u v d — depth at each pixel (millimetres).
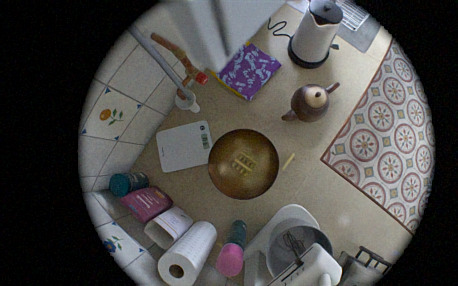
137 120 487
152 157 610
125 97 393
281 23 649
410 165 1514
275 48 640
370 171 1511
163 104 553
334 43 643
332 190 602
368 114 1549
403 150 1525
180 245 402
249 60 611
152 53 286
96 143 386
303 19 473
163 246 445
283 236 523
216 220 594
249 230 592
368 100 1559
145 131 556
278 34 638
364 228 591
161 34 116
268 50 640
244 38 112
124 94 386
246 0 83
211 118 620
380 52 643
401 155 1523
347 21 633
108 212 450
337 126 618
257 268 456
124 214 501
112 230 405
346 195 600
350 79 632
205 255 442
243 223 568
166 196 582
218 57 109
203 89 628
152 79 438
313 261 315
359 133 1536
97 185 471
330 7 397
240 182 577
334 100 625
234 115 621
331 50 641
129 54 324
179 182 604
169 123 619
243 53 610
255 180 575
